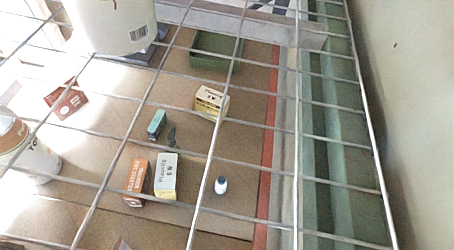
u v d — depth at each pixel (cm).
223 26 50.0
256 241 77.4
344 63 43.2
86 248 72.2
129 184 74.5
